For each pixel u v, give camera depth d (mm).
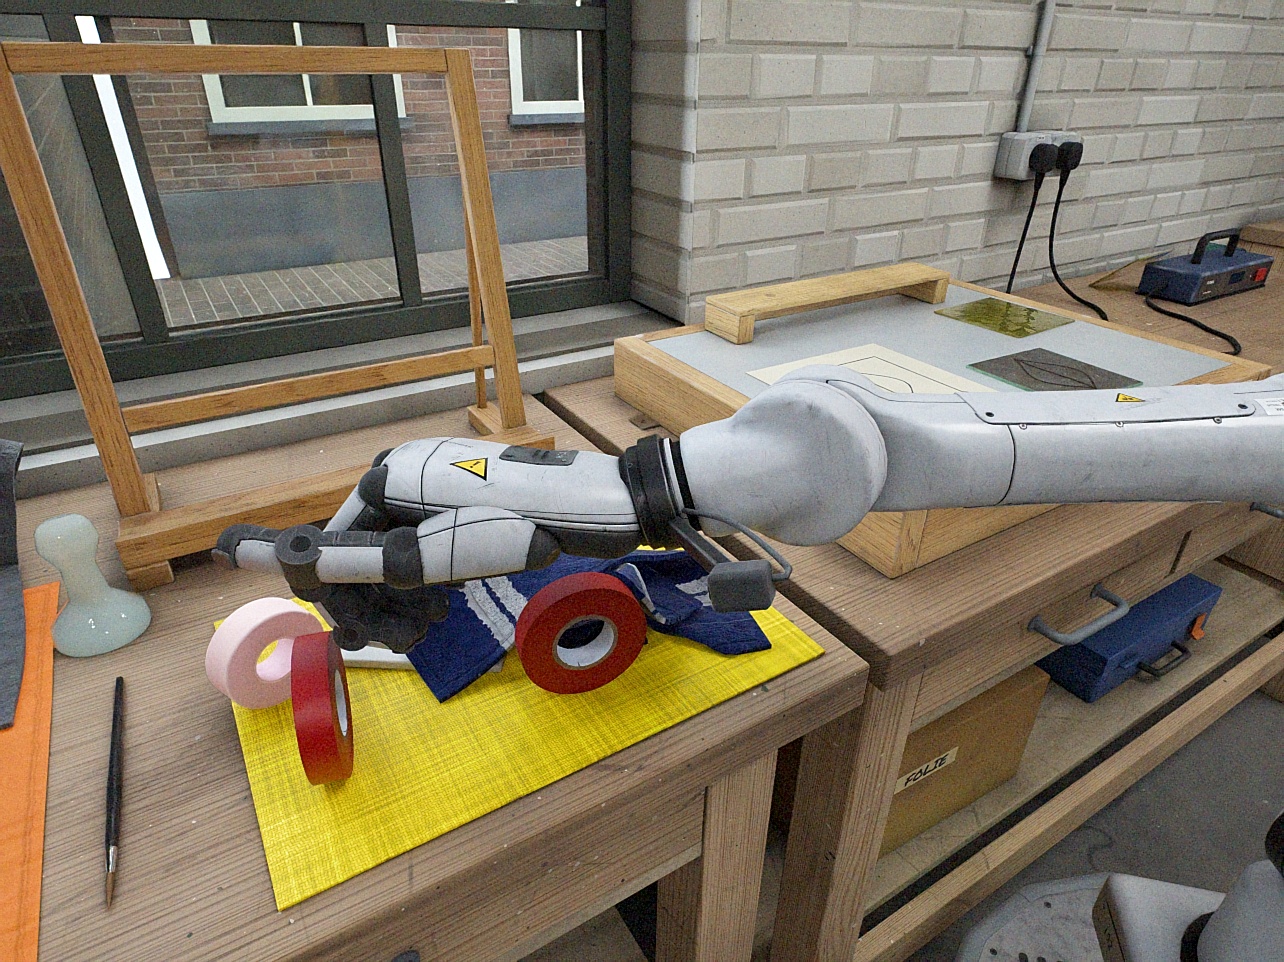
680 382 860
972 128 1266
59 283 603
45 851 428
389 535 392
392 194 989
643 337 972
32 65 567
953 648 628
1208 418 398
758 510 408
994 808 1220
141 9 788
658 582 617
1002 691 1135
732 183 1065
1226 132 1683
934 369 887
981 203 1357
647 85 1062
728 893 685
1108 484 405
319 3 865
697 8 937
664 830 591
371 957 413
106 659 561
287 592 632
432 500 397
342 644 429
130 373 915
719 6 950
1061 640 770
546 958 1010
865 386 419
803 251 1188
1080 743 1338
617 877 583
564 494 405
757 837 670
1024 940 996
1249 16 1548
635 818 489
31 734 498
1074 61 1329
